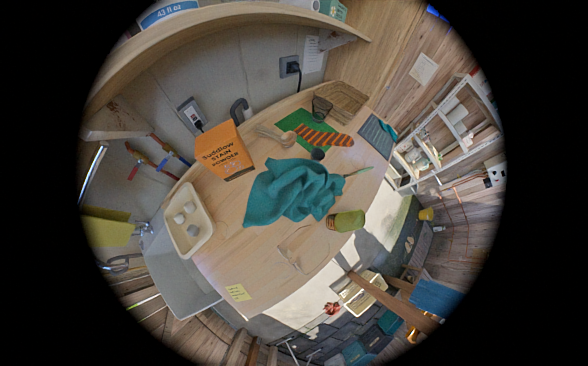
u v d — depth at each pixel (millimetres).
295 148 450
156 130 205
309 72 576
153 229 286
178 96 211
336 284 853
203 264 253
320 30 311
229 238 310
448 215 639
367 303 538
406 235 993
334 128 503
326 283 869
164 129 234
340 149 457
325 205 342
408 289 350
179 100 223
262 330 490
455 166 450
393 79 679
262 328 510
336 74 613
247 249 301
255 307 201
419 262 733
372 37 242
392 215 1178
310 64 519
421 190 1096
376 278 737
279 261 291
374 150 467
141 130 124
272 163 389
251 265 279
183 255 204
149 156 220
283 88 566
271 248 308
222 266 264
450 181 547
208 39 140
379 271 859
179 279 309
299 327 544
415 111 695
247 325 511
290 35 290
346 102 600
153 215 319
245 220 306
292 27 253
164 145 245
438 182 757
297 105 560
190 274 421
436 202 855
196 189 368
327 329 495
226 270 259
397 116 944
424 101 530
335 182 346
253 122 458
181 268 399
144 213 257
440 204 783
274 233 328
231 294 215
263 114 467
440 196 764
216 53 199
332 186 361
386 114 1060
